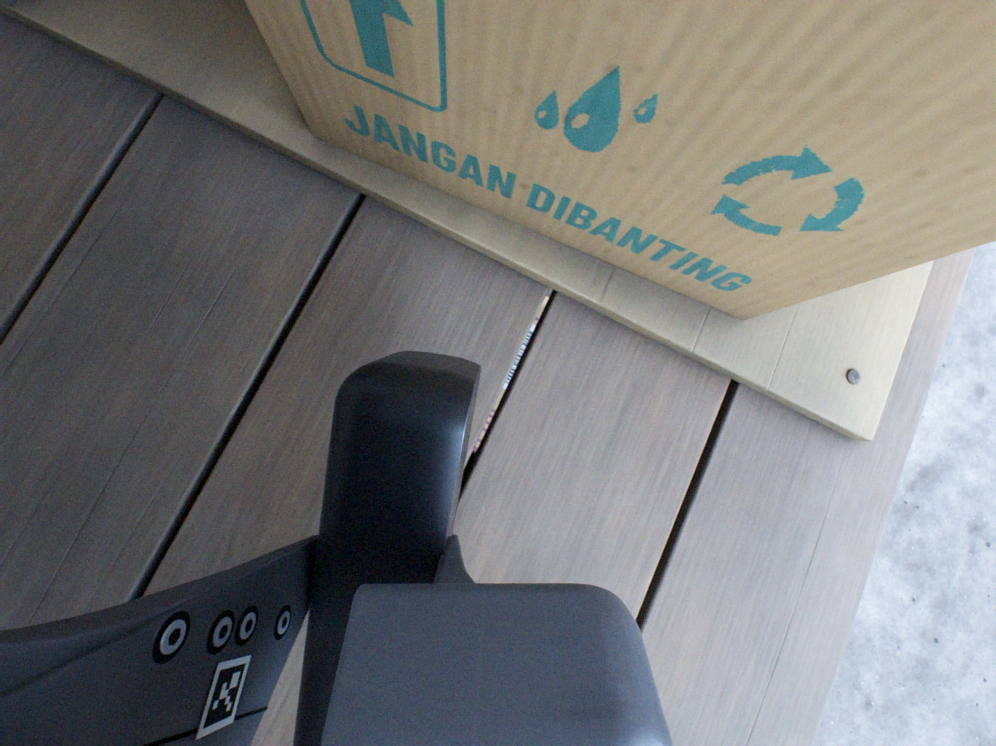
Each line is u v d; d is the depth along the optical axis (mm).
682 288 224
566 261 227
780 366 234
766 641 231
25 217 213
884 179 119
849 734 991
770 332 236
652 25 103
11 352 207
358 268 228
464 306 232
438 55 137
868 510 245
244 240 223
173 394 212
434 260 233
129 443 208
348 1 130
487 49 128
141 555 204
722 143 128
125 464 207
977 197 114
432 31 129
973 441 1099
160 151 223
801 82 103
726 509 236
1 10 217
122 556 203
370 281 228
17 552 199
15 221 212
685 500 240
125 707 66
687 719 223
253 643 99
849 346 240
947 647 1037
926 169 112
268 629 105
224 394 215
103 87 223
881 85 97
